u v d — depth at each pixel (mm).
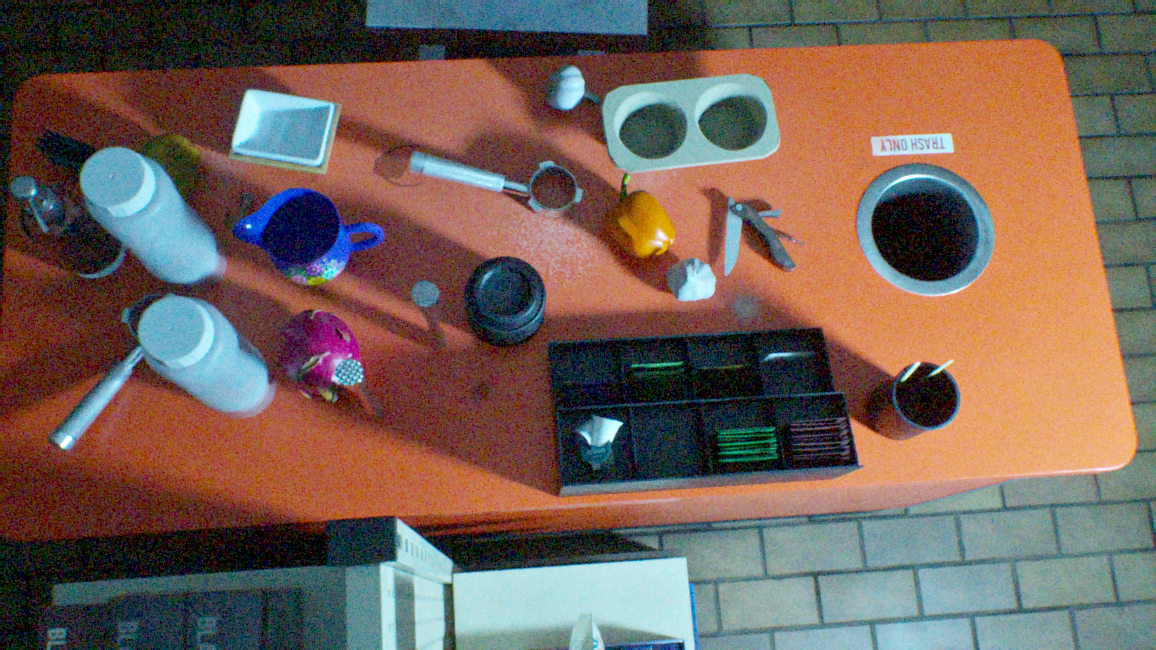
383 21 1494
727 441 1243
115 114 1408
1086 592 2199
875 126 1466
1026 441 1371
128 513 1286
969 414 1375
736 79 1418
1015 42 1510
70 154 1338
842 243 1422
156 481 1297
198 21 2395
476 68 1453
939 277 1797
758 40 2463
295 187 1398
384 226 1392
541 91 1450
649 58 1472
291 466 1310
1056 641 2171
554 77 1405
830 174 1445
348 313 1361
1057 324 1411
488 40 1534
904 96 1480
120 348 1334
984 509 2228
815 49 1489
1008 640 2166
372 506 1304
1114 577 2209
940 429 1368
